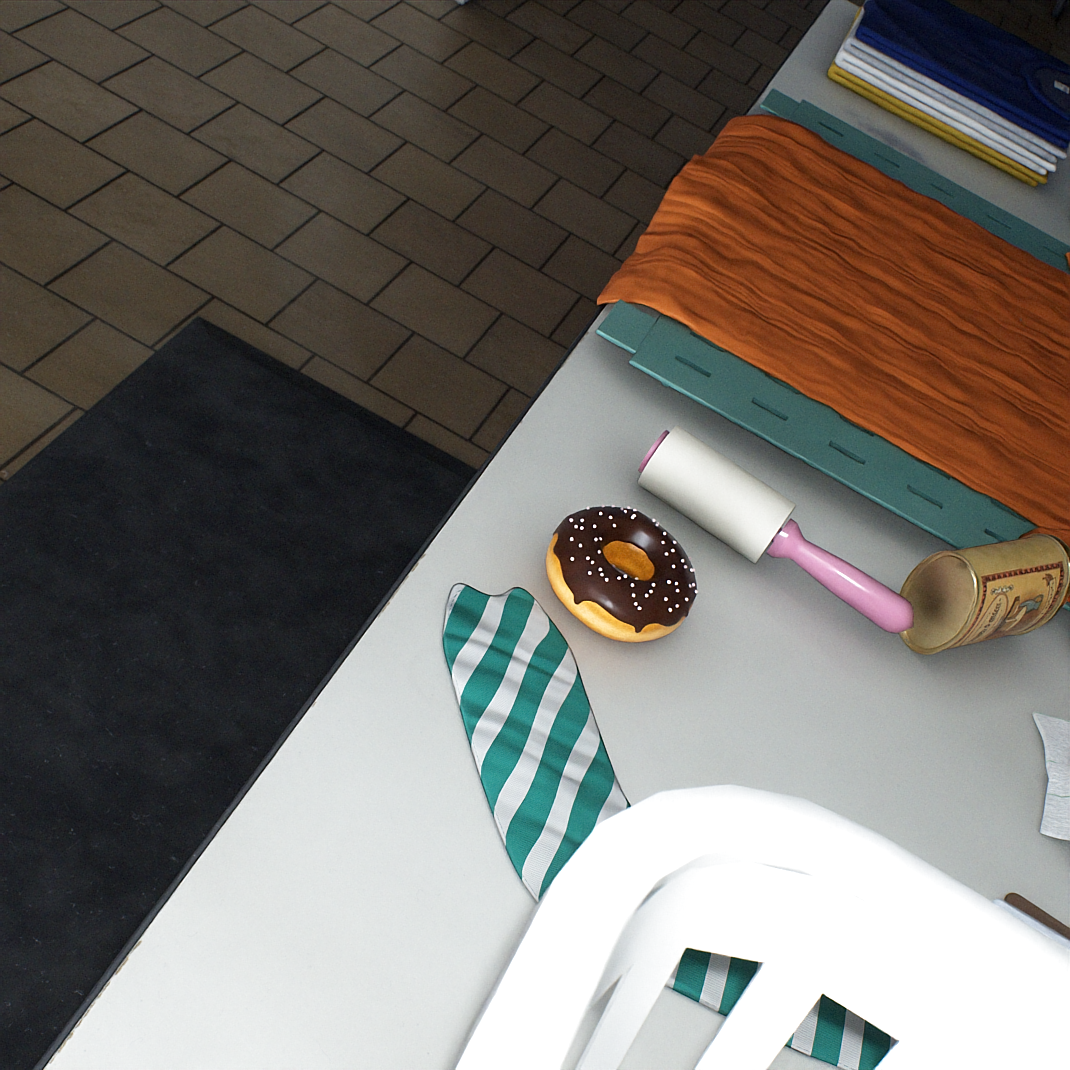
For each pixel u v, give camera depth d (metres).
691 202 1.346
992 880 0.916
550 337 2.822
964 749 0.995
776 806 0.495
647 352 1.153
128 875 1.695
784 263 1.328
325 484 2.282
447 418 2.529
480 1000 0.725
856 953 0.506
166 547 2.069
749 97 4.010
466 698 0.856
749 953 0.514
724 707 0.936
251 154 2.885
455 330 2.722
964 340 1.356
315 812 0.766
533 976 0.413
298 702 1.963
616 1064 0.540
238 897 0.715
